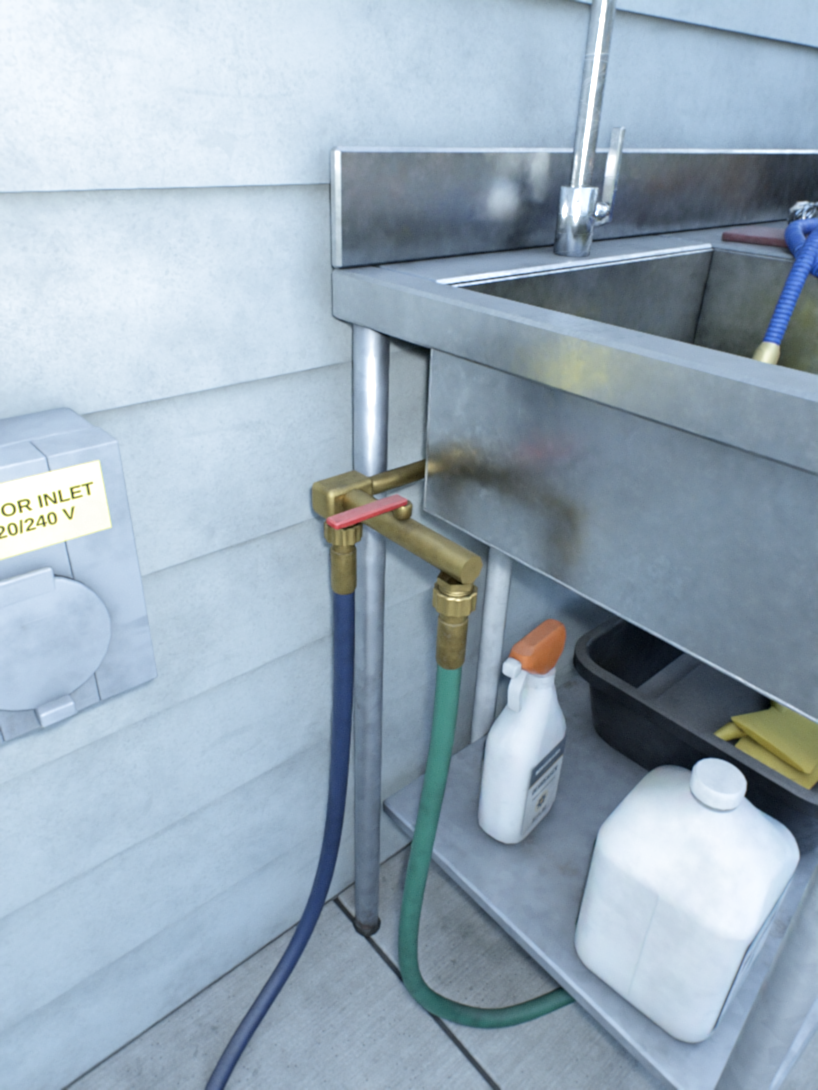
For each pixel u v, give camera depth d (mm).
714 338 869
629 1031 716
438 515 678
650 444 487
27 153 476
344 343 698
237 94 549
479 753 1025
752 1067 550
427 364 788
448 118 678
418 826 697
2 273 498
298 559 774
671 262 794
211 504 673
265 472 700
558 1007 935
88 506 499
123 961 841
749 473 442
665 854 667
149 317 571
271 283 629
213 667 749
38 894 714
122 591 542
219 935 932
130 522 524
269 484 707
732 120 968
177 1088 874
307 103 587
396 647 940
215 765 807
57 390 545
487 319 512
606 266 724
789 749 1000
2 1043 770
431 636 979
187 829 825
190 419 632
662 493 492
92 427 517
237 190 583
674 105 881
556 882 855
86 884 760
